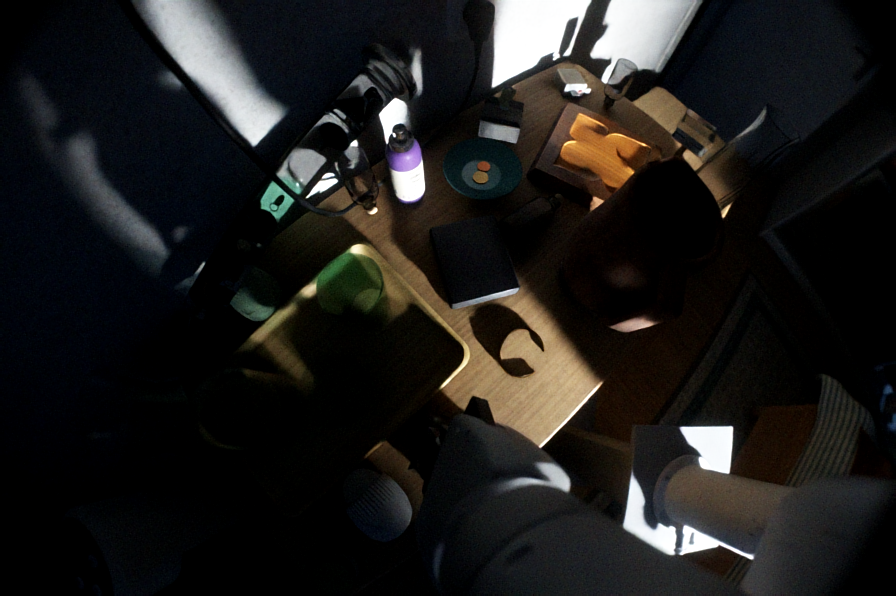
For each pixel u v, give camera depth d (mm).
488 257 377
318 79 286
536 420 336
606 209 266
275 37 217
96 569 152
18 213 129
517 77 518
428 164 442
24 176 120
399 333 362
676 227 276
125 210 226
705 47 1193
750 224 1335
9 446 198
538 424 334
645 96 782
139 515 237
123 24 117
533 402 342
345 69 298
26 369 199
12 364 177
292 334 361
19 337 177
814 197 924
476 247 381
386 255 398
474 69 402
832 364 1071
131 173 208
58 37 83
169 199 260
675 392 1082
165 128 206
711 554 660
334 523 300
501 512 98
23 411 211
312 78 280
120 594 152
